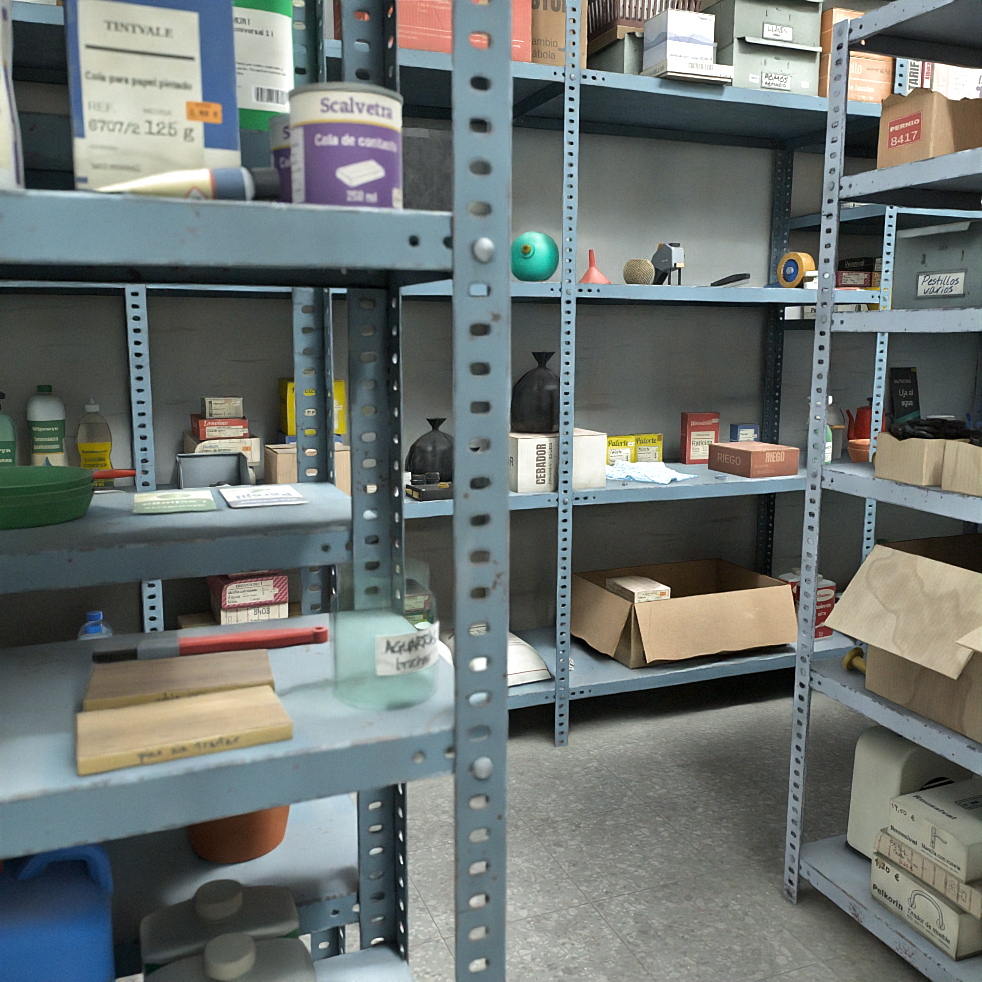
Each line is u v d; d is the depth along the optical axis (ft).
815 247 10.488
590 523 9.957
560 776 7.670
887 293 8.807
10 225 1.648
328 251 1.855
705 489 8.393
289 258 1.829
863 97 8.482
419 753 8.076
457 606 2.063
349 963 3.106
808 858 5.893
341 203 1.956
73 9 1.865
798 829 5.893
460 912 2.180
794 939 5.625
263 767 1.963
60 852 2.086
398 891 3.168
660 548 10.327
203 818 1.932
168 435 8.267
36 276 2.524
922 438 4.966
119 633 8.364
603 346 9.704
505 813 2.186
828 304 5.390
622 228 9.584
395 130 2.007
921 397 11.379
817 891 6.107
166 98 1.953
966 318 4.531
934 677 4.934
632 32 7.872
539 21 7.701
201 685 2.244
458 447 2.008
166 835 3.520
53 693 2.300
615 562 10.142
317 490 3.667
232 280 2.708
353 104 1.930
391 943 3.207
